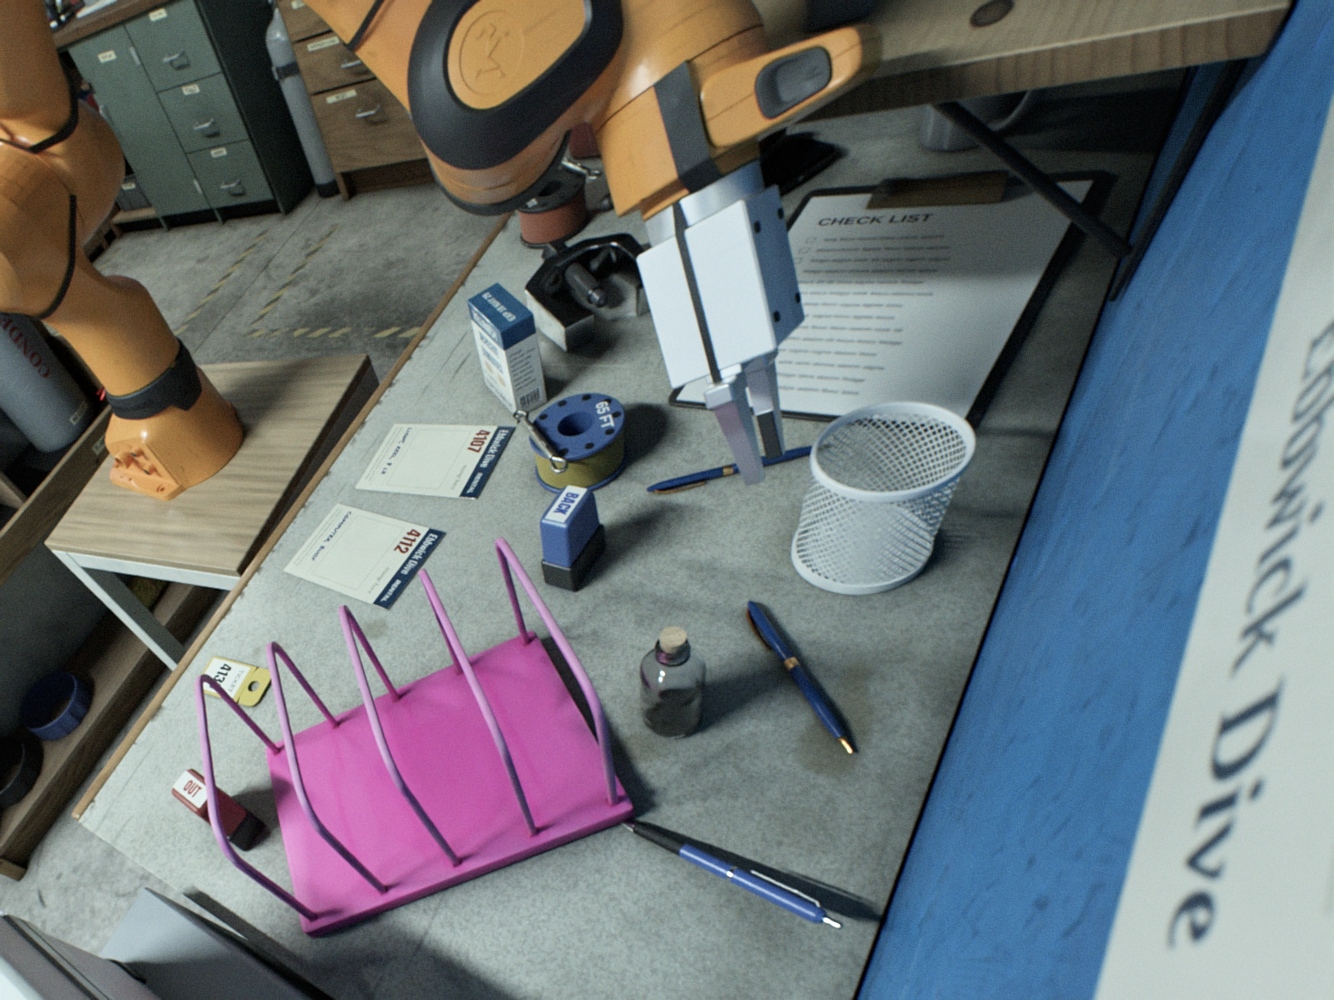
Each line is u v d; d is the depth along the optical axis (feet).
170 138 11.163
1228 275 0.803
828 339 2.042
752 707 1.620
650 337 2.351
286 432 3.106
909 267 2.059
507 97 1.245
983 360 1.817
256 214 11.796
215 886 1.938
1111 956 0.392
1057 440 1.660
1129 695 0.591
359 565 2.334
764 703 1.614
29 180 2.262
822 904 1.380
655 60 1.215
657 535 1.951
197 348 10.216
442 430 2.512
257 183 11.000
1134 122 2.027
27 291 2.352
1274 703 0.336
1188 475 0.665
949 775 1.287
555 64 1.206
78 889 6.047
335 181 10.814
